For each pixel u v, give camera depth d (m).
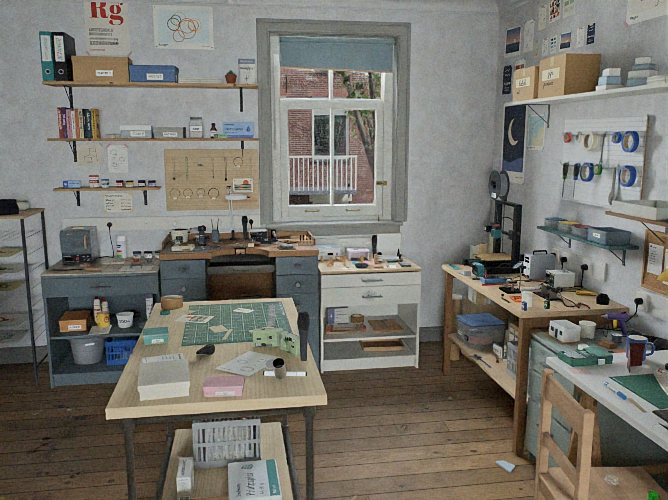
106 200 4.651
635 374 2.541
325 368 4.576
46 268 4.617
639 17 3.201
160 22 4.496
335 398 4.101
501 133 4.898
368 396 4.133
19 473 3.188
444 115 4.946
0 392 4.197
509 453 3.390
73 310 4.718
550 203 4.166
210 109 4.657
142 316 4.700
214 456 2.850
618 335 3.055
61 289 4.141
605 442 2.892
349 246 4.970
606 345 2.974
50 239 4.638
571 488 2.241
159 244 4.771
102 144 4.580
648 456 2.943
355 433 3.618
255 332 2.433
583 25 3.716
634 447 2.922
